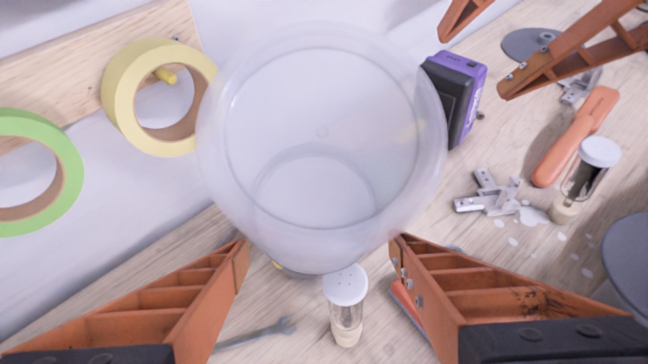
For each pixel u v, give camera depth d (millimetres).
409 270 137
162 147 379
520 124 638
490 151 602
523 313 105
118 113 340
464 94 525
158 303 121
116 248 519
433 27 757
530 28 817
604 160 416
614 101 582
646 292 316
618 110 645
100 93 386
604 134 611
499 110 664
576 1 895
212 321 119
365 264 488
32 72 339
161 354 85
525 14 871
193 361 101
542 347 78
